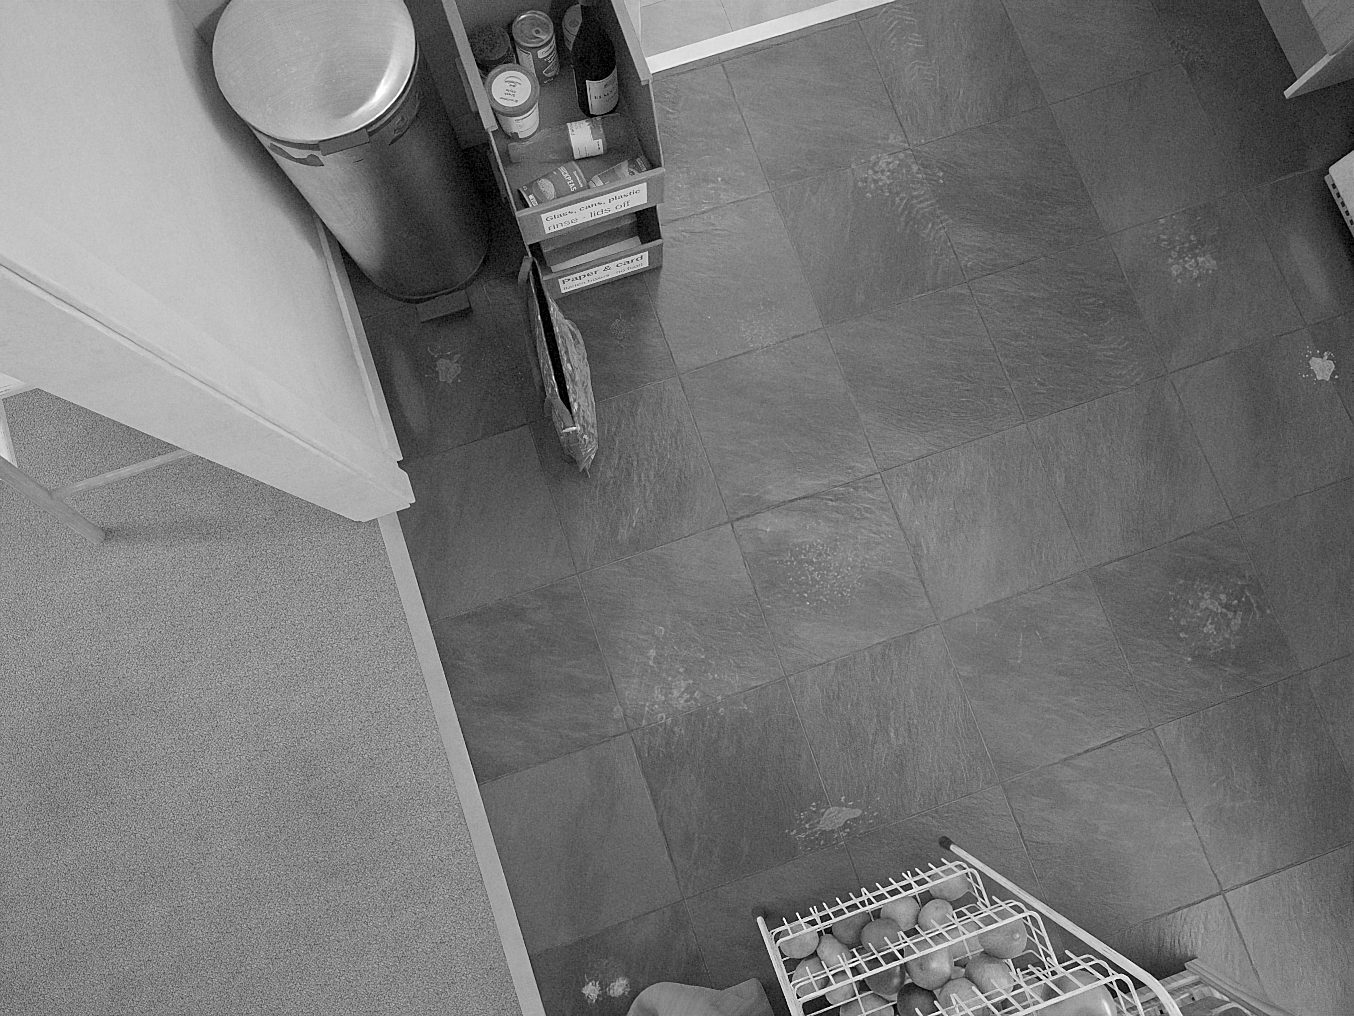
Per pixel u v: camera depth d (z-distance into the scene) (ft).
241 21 4.162
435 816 5.592
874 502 5.970
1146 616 5.874
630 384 6.076
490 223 6.181
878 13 6.576
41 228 2.392
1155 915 5.566
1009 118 6.453
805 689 5.759
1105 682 5.799
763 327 6.160
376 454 5.266
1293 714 5.785
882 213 6.315
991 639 5.832
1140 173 6.399
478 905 5.509
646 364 6.102
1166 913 5.570
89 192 2.842
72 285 2.453
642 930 5.501
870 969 4.321
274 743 5.648
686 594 5.847
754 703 5.739
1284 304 6.252
